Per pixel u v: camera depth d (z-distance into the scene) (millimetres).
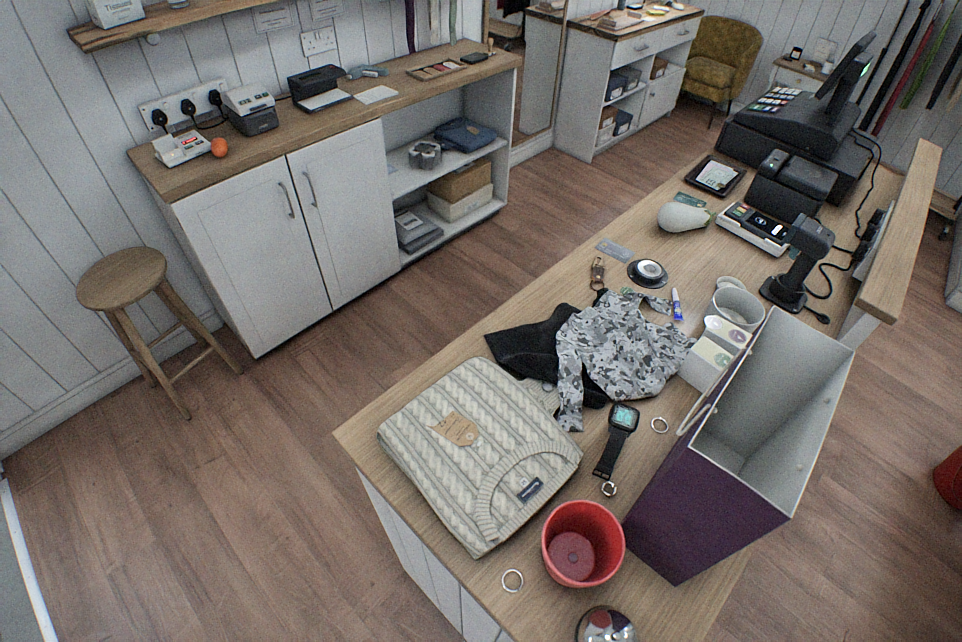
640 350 851
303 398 1845
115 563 1386
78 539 1425
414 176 2088
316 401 1837
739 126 1347
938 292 2383
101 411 1763
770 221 1118
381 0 1644
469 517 624
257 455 1673
